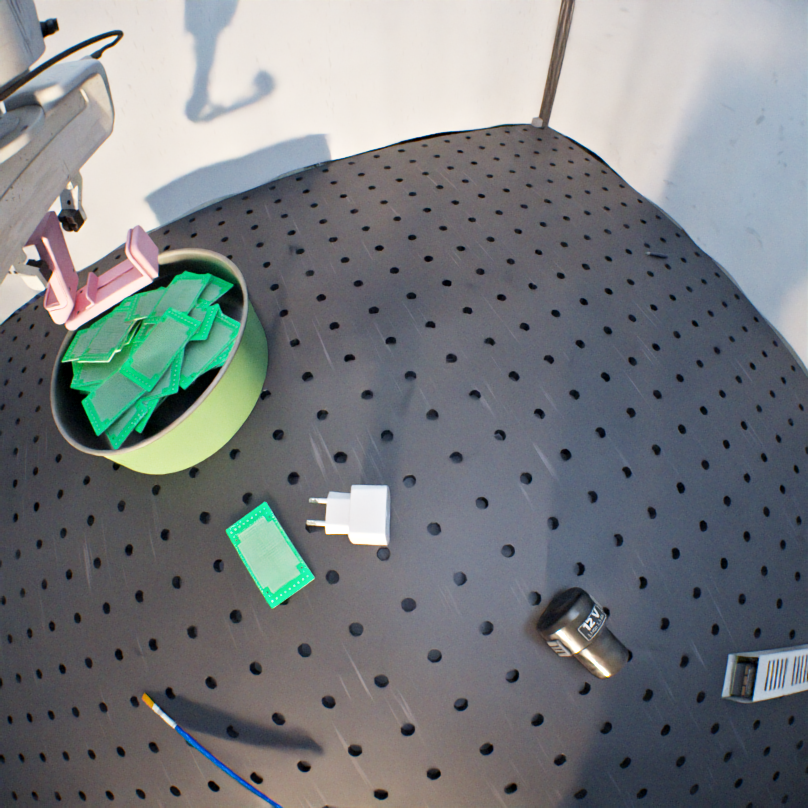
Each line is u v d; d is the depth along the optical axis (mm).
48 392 383
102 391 291
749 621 256
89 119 162
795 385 388
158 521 315
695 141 428
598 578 294
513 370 395
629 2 364
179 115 412
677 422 365
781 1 167
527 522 321
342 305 436
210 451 338
